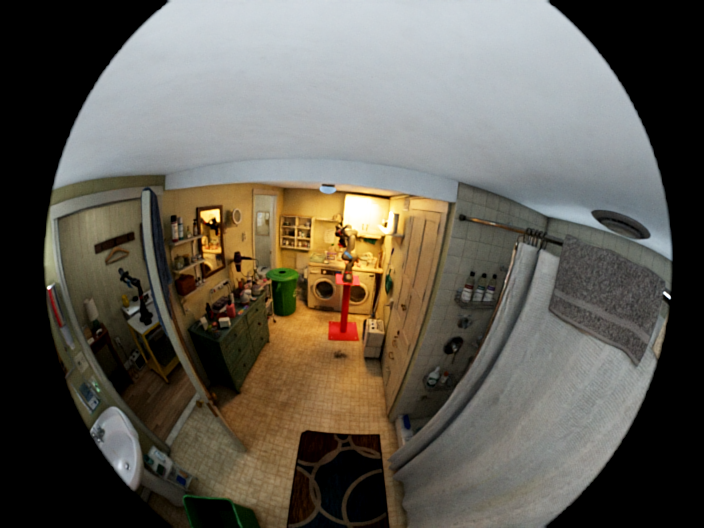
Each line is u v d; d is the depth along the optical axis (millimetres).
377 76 212
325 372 2142
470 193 920
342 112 361
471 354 1271
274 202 3217
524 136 238
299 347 2495
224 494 457
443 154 545
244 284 2392
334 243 3792
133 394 704
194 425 940
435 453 651
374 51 152
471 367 612
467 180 822
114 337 799
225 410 1278
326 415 1565
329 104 322
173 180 870
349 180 921
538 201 677
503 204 928
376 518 561
